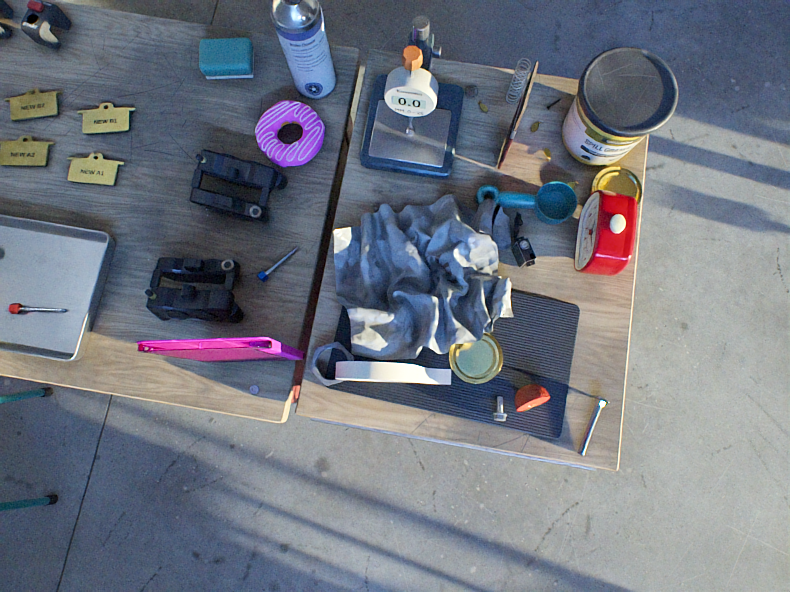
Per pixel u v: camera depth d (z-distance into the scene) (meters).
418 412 0.648
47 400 1.498
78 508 1.443
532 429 0.639
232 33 0.816
